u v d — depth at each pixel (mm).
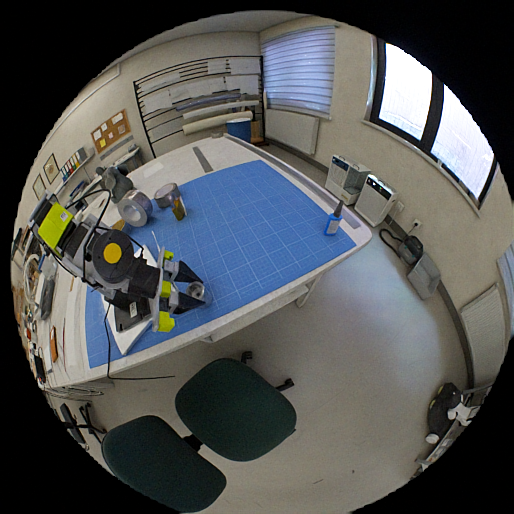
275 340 965
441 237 882
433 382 590
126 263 134
